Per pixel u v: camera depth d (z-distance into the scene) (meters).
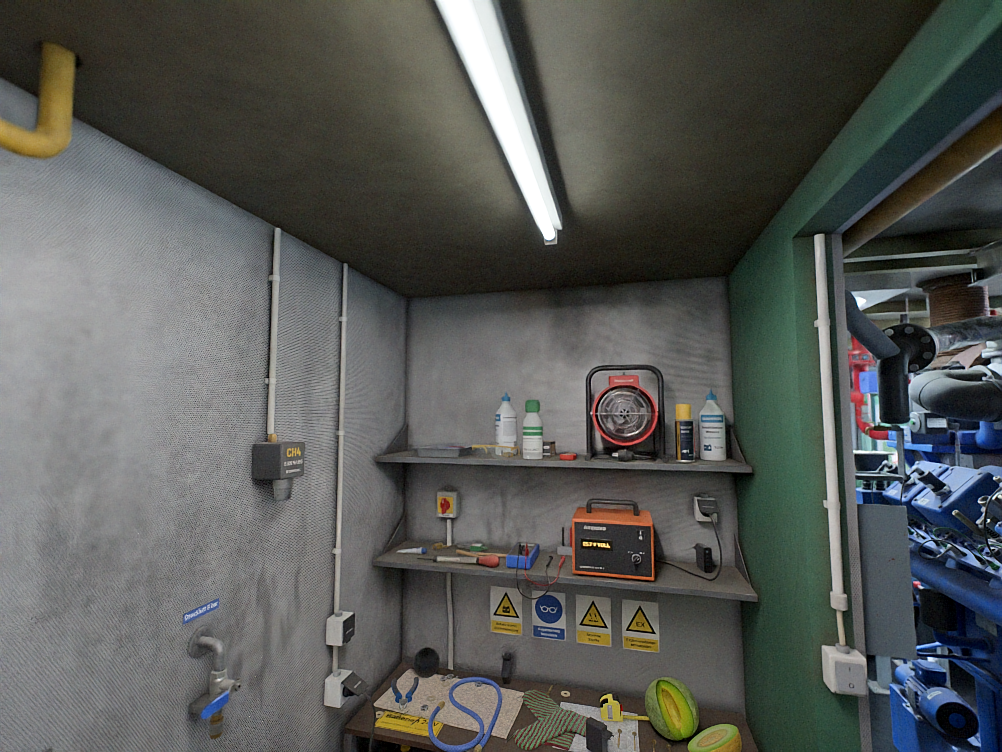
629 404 1.552
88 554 0.815
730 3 0.581
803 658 1.070
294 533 1.320
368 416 1.716
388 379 1.869
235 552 1.119
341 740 1.521
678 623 1.679
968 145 0.722
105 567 0.841
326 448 1.469
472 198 1.101
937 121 0.658
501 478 1.885
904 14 0.600
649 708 1.467
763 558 1.356
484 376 1.934
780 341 1.175
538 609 1.809
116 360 0.865
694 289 1.747
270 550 1.230
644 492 1.741
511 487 1.871
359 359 1.664
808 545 1.034
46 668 0.755
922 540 1.919
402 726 1.521
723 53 0.661
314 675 1.395
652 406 1.609
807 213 0.995
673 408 1.735
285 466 1.163
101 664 0.832
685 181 1.022
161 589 0.941
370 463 1.724
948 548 1.736
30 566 0.736
